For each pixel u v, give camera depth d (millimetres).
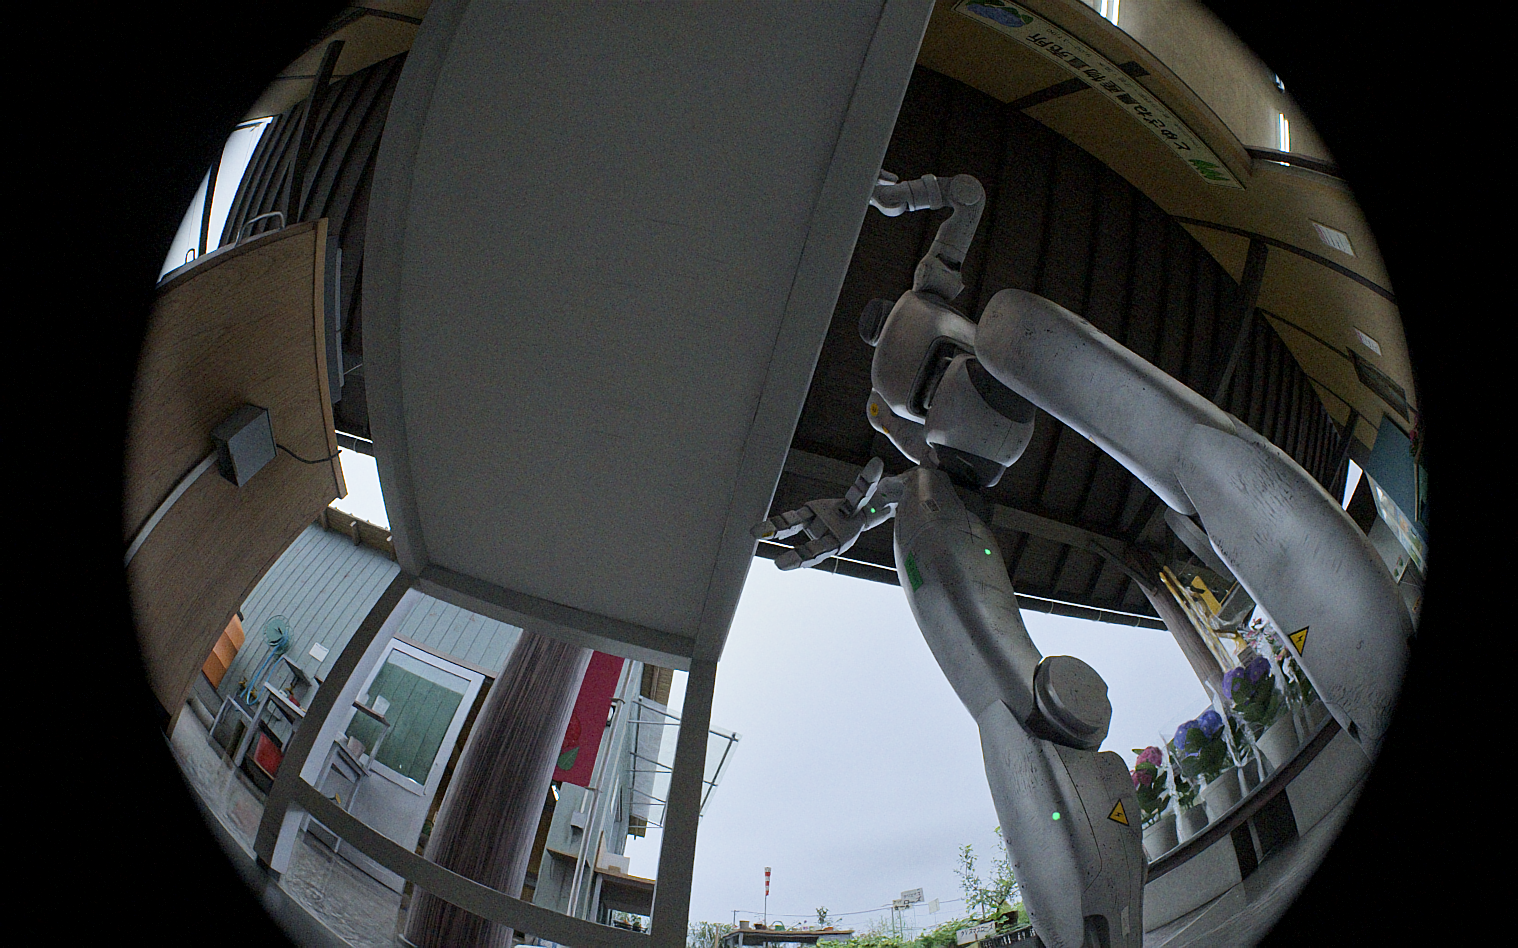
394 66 1695
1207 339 2879
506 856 670
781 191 472
